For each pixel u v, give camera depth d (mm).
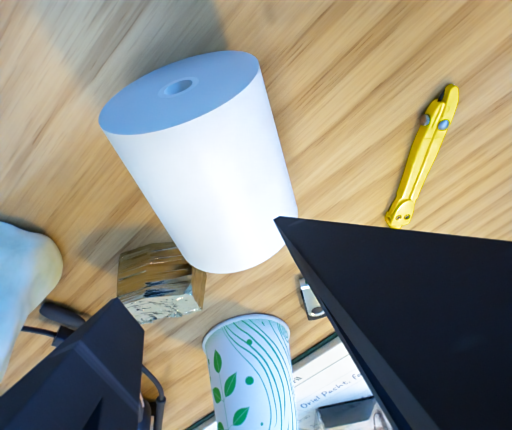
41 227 206
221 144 119
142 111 126
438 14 165
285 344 297
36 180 186
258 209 142
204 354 325
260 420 242
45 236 205
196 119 110
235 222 140
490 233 278
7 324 168
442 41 173
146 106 128
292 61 168
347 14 158
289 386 270
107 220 210
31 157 177
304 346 346
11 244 190
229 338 285
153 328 287
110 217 209
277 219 67
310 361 346
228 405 254
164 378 341
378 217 246
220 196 130
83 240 217
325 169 212
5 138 169
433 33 170
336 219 241
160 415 311
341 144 202
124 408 60
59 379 51
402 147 211
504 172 238
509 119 210
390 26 165
